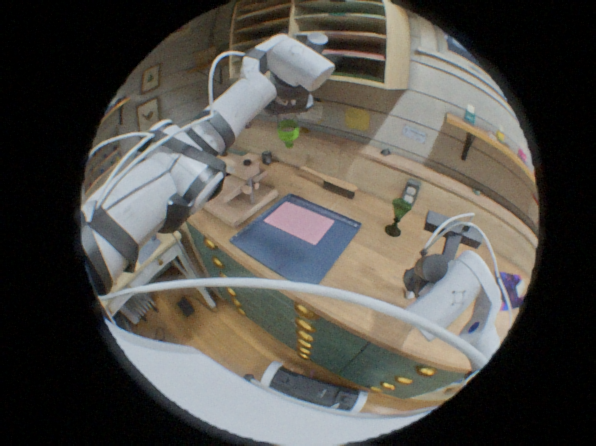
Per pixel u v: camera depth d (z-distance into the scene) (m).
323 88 0.915
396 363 0.558
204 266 1.199
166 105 1.077
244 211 0.802
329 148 0.978
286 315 0.807
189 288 1.511
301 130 1.070
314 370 1.113
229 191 0.746
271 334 1.199
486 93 0.467
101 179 0.808
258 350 1.201
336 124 0.994
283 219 0.813
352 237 0.754
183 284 0.101
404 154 0.880
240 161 0.747
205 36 0.956
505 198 0.639
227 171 0.763
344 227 0.791
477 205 0.682
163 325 1.204
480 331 0.178
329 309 0.555
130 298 1.086
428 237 0.774
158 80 0.885
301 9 0.460
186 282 0.101
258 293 0.847
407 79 0.653
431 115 0.708
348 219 0.833
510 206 0.630
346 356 0.736
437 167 0.813
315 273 0.636
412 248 0.730
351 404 0.769
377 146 0.938
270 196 0.884
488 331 0.168
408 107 0.749
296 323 0.739
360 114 0.894
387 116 0.829
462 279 0.205
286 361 1.156
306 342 0.886
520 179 0.530
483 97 0.493
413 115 0.757
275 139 1.133
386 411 0.810
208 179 0.246
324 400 0.813
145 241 0.188
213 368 0.060
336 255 0.690
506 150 0.434
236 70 0.760
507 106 0.386
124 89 0.635
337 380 1.054
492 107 0.485
